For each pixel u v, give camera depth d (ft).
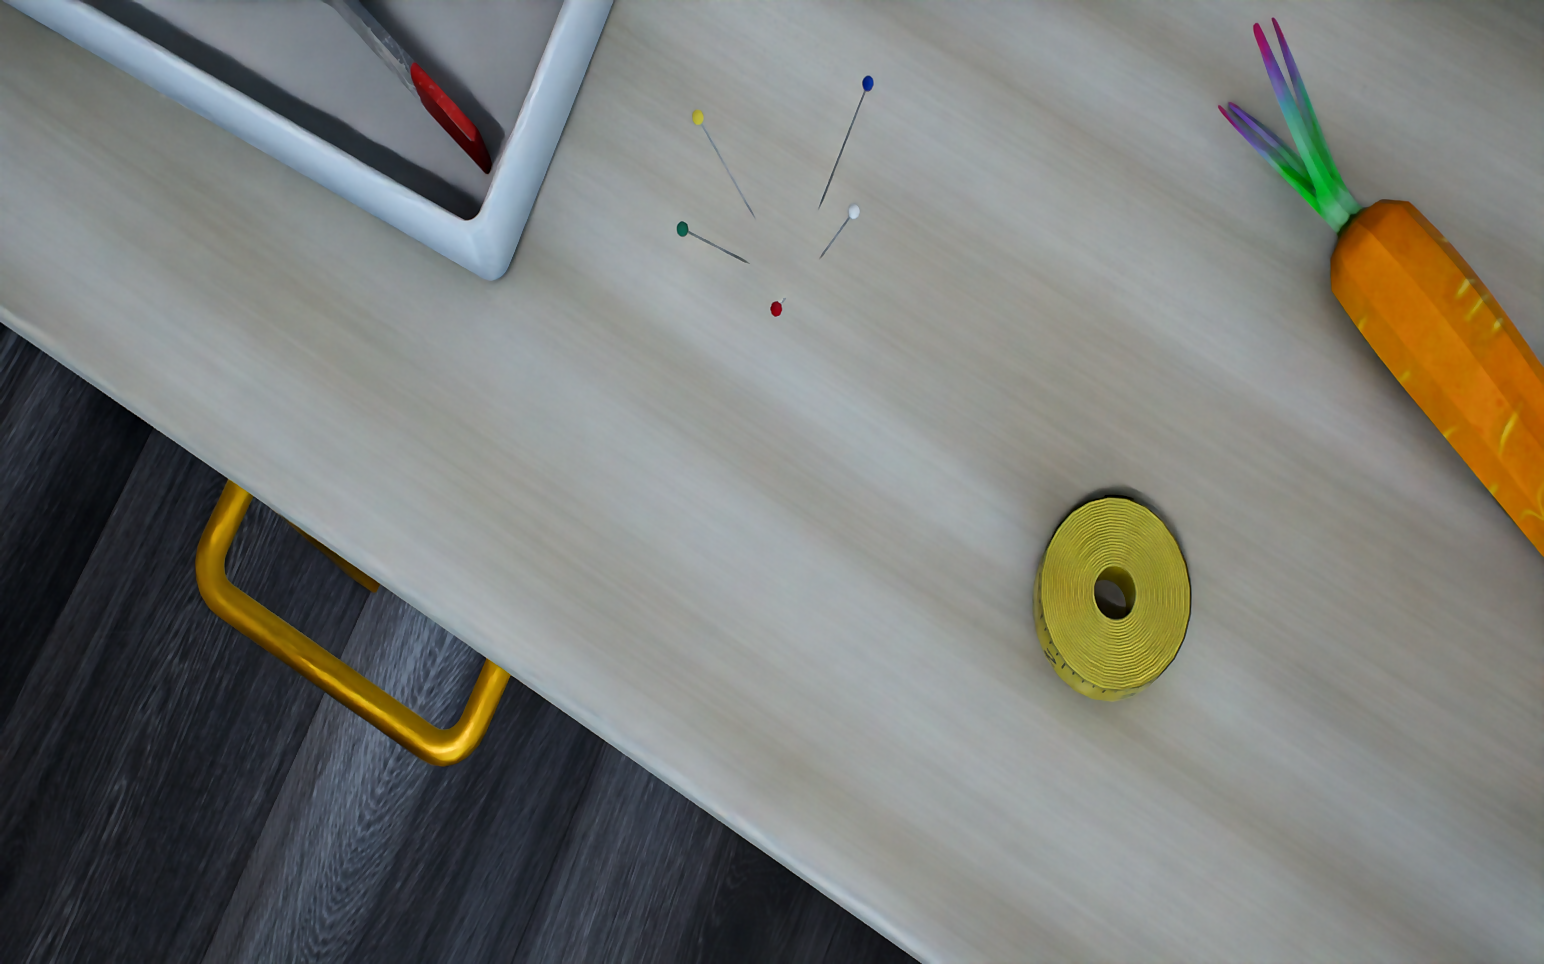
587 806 4.274
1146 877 1.505
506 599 1.577
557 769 4.296
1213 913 1.497
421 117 1.669
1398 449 1.578
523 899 4.232
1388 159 1.636
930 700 1.544
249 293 1.648
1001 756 1.531
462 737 1.842
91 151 1.683
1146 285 1.619
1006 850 1.514
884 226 1.640
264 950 4.229
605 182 1.659
